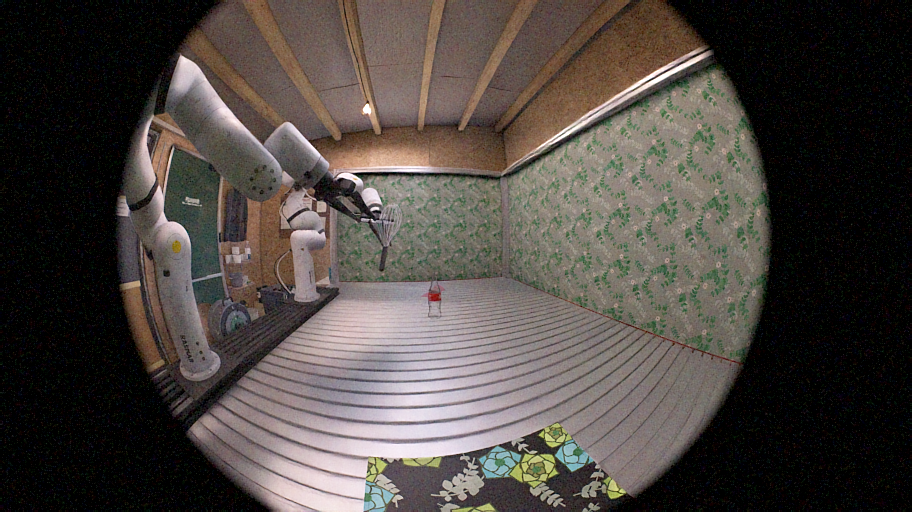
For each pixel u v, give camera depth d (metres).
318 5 0.402
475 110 2.188
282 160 0.242
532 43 0.984
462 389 0.320
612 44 0.539
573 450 0.109
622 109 0.384
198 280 0.785
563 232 0.811
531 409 0.230
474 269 1.370
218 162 0.122
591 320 0.528
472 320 0.670
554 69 1.188
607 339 0.395
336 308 0.733
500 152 2.652
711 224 0.147
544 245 0.962
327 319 0.612
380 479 0.095
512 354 0.428
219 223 1.175
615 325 0.453
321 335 0.496
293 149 0.245
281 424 0.132
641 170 0.379
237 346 0.242
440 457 0.147
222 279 1.165
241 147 0.143
